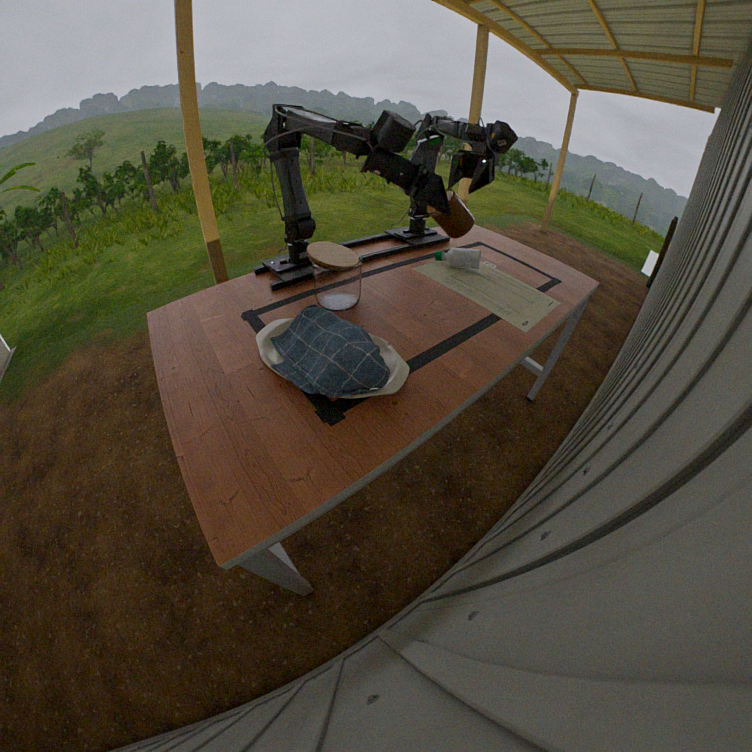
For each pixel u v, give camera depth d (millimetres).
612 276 3194
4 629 395
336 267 617
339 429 468
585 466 428
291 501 377
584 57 1651
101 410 1359
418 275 877
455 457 1275
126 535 903
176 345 611
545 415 1449
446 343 635
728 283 159
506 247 1157
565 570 177
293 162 657
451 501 1123
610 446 355
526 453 1281
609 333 2099
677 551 72
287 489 390
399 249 994
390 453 438
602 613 90
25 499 865
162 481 1111
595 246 4260
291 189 689
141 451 1206
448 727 87
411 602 839
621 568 108
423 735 90
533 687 72
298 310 714
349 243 1013
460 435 1362
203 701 515
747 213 124
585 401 1523
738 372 95
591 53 1404
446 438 1349
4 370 1543
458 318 710
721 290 176
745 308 105
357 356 466
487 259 1023
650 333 661
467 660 150
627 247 4895
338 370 465
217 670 612
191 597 787
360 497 1136
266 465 415
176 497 1067
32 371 1556
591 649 73
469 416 1445
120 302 2270
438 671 163
